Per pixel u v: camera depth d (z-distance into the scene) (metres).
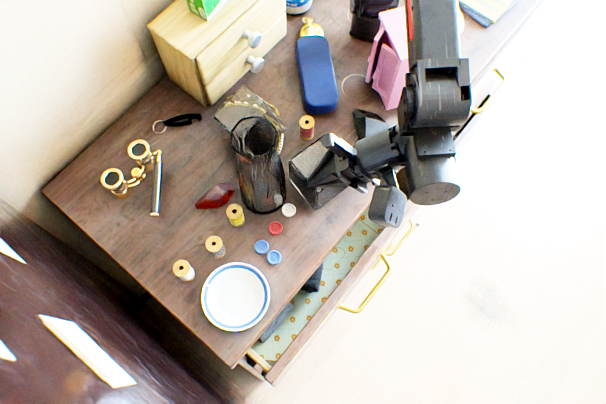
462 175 1.813
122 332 0.618
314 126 0.946
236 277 0.837
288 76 0.985
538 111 1.908
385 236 0.888
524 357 1.589
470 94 0.565
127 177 0.908
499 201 1.777
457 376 1.568
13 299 0.348
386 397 1.546
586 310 1.641
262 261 0.853
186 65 0.862
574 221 1.751
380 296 1.657
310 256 0.856
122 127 0.944
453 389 1.554
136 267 0.849
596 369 1.576
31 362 0.267
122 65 0.885
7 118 0.758
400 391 1.552
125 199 0.893
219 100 0.966
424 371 1.573
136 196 0.895
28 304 0.369
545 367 1.578
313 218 0.881
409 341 1.605
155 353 0.692
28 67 0.731
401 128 0.616
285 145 0.931
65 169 0.913
